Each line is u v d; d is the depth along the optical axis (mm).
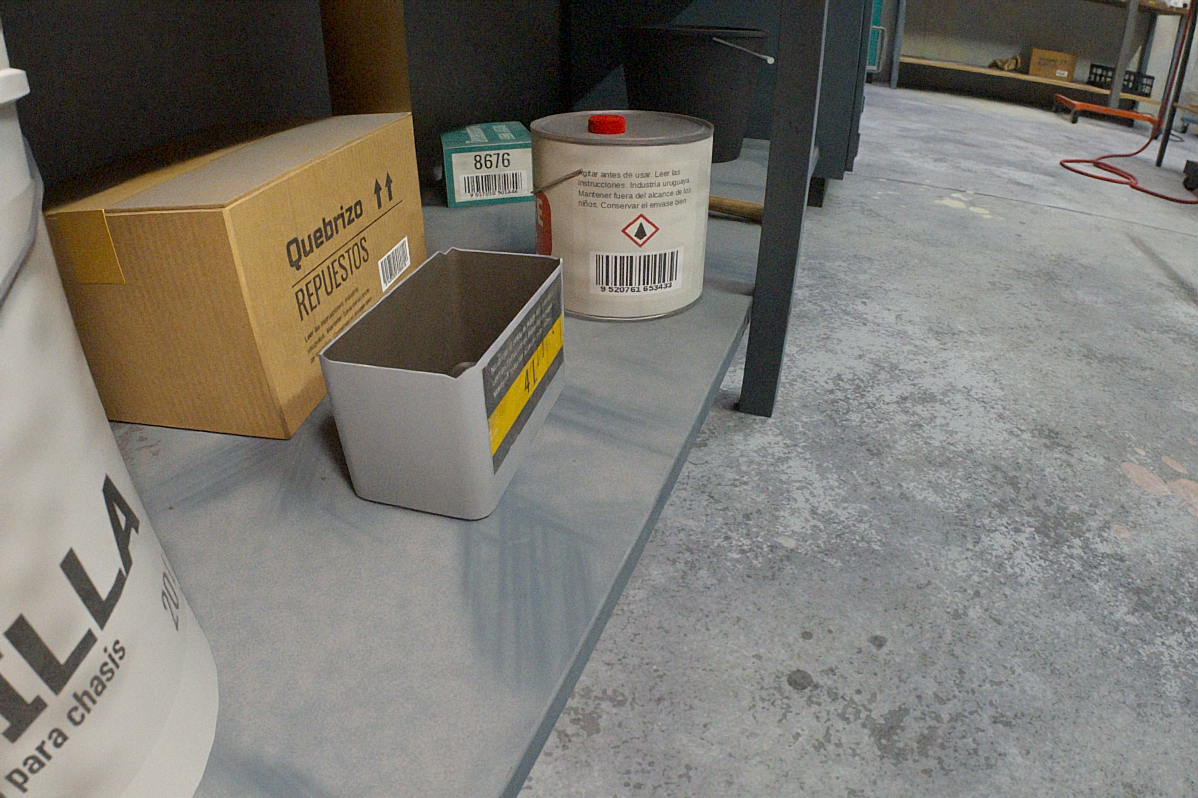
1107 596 535
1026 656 489
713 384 580
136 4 599
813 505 667
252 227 428
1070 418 792
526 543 413
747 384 790
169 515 422
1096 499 654
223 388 479
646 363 605
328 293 545
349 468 430
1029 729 429
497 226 937
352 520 427
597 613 366
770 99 1460
